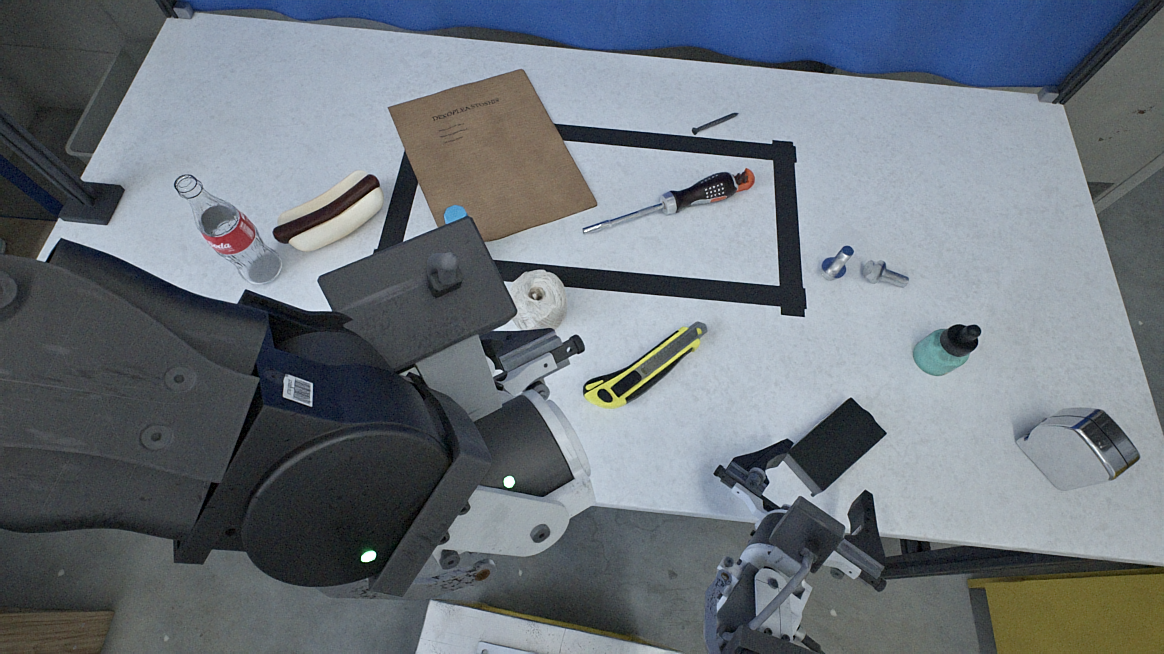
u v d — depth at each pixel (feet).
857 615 4.195
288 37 3.056
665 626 4.130
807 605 4.212
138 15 4.769
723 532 4.394
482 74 2.994
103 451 0.439
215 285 2.475
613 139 2.851
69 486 0.441
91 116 4.656
